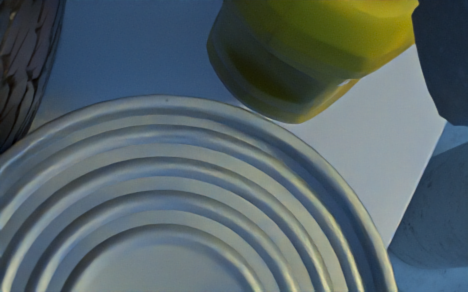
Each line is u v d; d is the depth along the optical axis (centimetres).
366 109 28.4
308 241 15.7
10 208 15.1
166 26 27.9
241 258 15.5
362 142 28.2
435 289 118.6
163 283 15.3
